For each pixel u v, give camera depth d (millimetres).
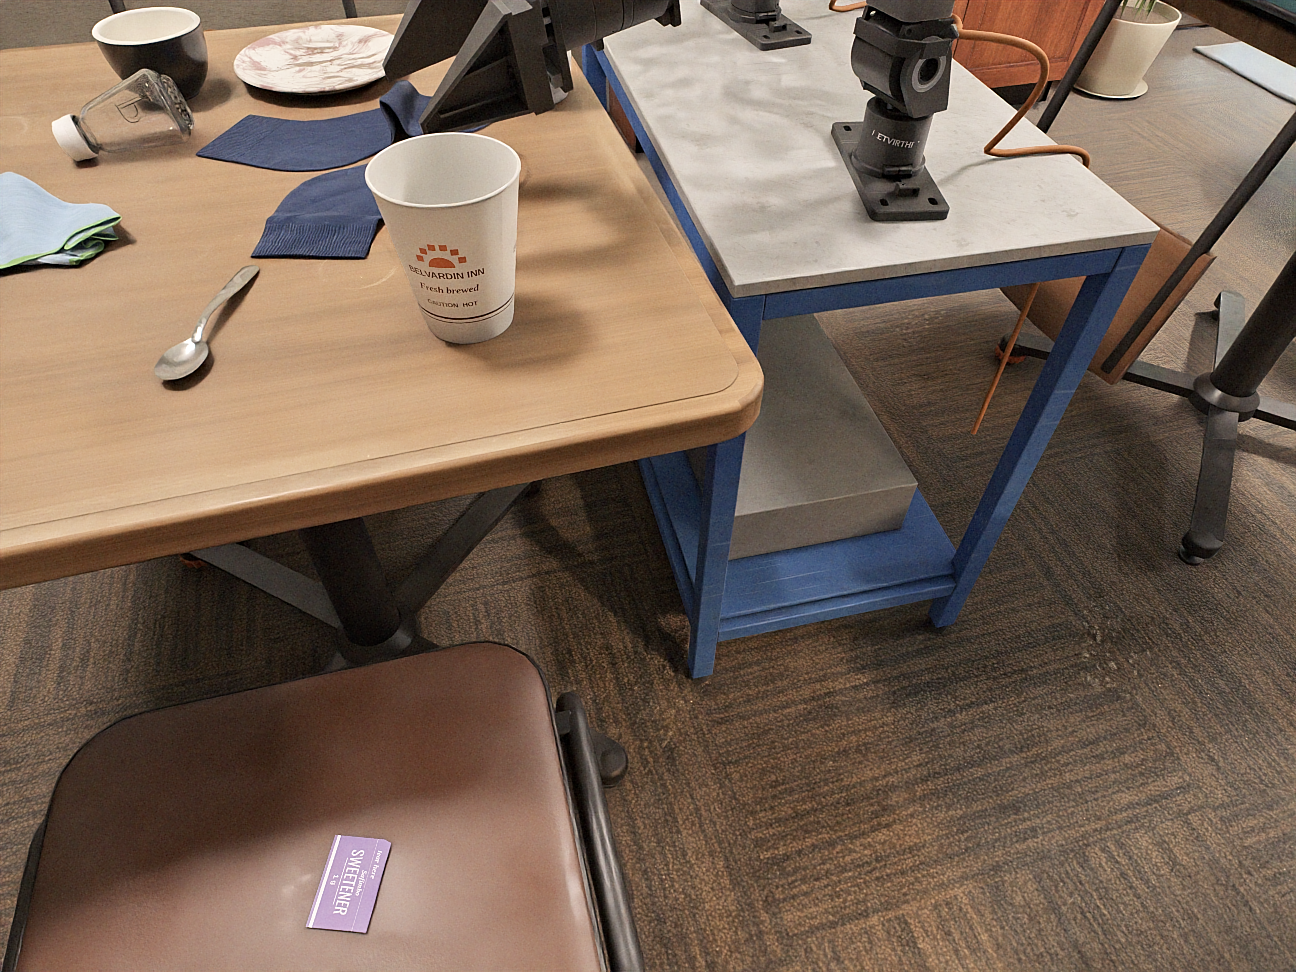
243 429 504
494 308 548
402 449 494
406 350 557
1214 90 2685
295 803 626
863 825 1095
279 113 794
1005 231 770
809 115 929
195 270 616
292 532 1413
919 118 779
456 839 614
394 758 655
